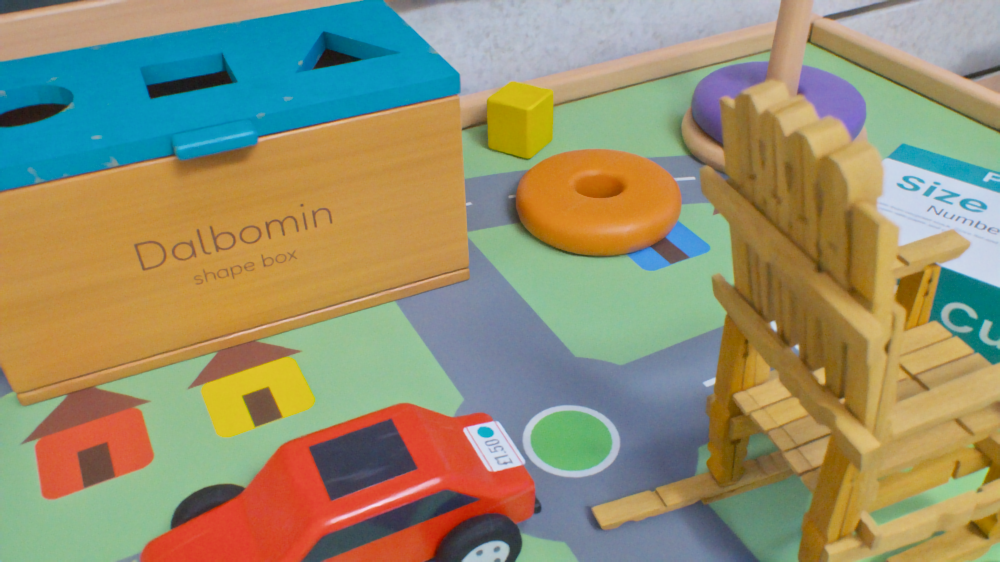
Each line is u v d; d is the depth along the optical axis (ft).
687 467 1.171
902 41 2.600
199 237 1.242
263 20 1.450
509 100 1.776
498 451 1.052
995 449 0.937
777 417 0.967
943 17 2.627
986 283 1.233
